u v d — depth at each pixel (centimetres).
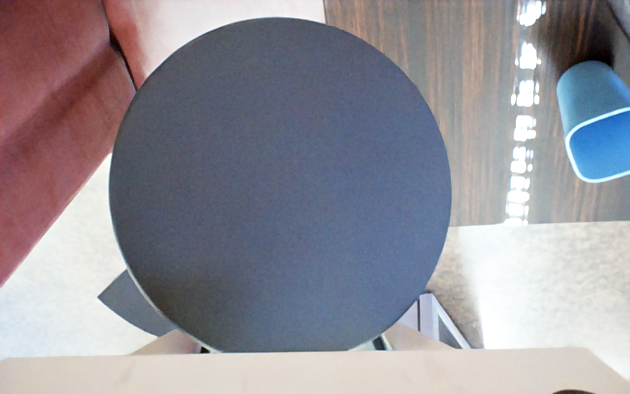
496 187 63.8
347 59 9.8
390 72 10.0
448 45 54.0
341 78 9.8
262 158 9.3
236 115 9.3
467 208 66.2
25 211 72.0
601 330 191.6
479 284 184.3
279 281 9.3
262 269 9.2
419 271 9.9
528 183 63.0
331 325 9.5
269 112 9.4
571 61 53.6
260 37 9.5
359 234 9.6
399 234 9.8
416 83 56.9
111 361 6.3
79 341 232.4
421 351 6.6
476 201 65.4
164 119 9.0
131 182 8.8
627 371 203.8
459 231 170.9
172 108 9.0
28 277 209.4
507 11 51.3
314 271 9.4
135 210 8.8
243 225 9.2
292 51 9.6
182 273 8.9
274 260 9.3
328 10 53.2
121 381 5.8
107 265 199.8
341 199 9.6
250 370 6.1
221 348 9.0
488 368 6.2
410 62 55.5
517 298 186.4
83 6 80.8
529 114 57.6
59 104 78.1
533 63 54.1
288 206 9.3
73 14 79.0
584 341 196.1
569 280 178.5
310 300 9.4
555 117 57.5
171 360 6.3
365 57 9.9
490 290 185.5
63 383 5.8
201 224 9.0
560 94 52.8
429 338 10.9
